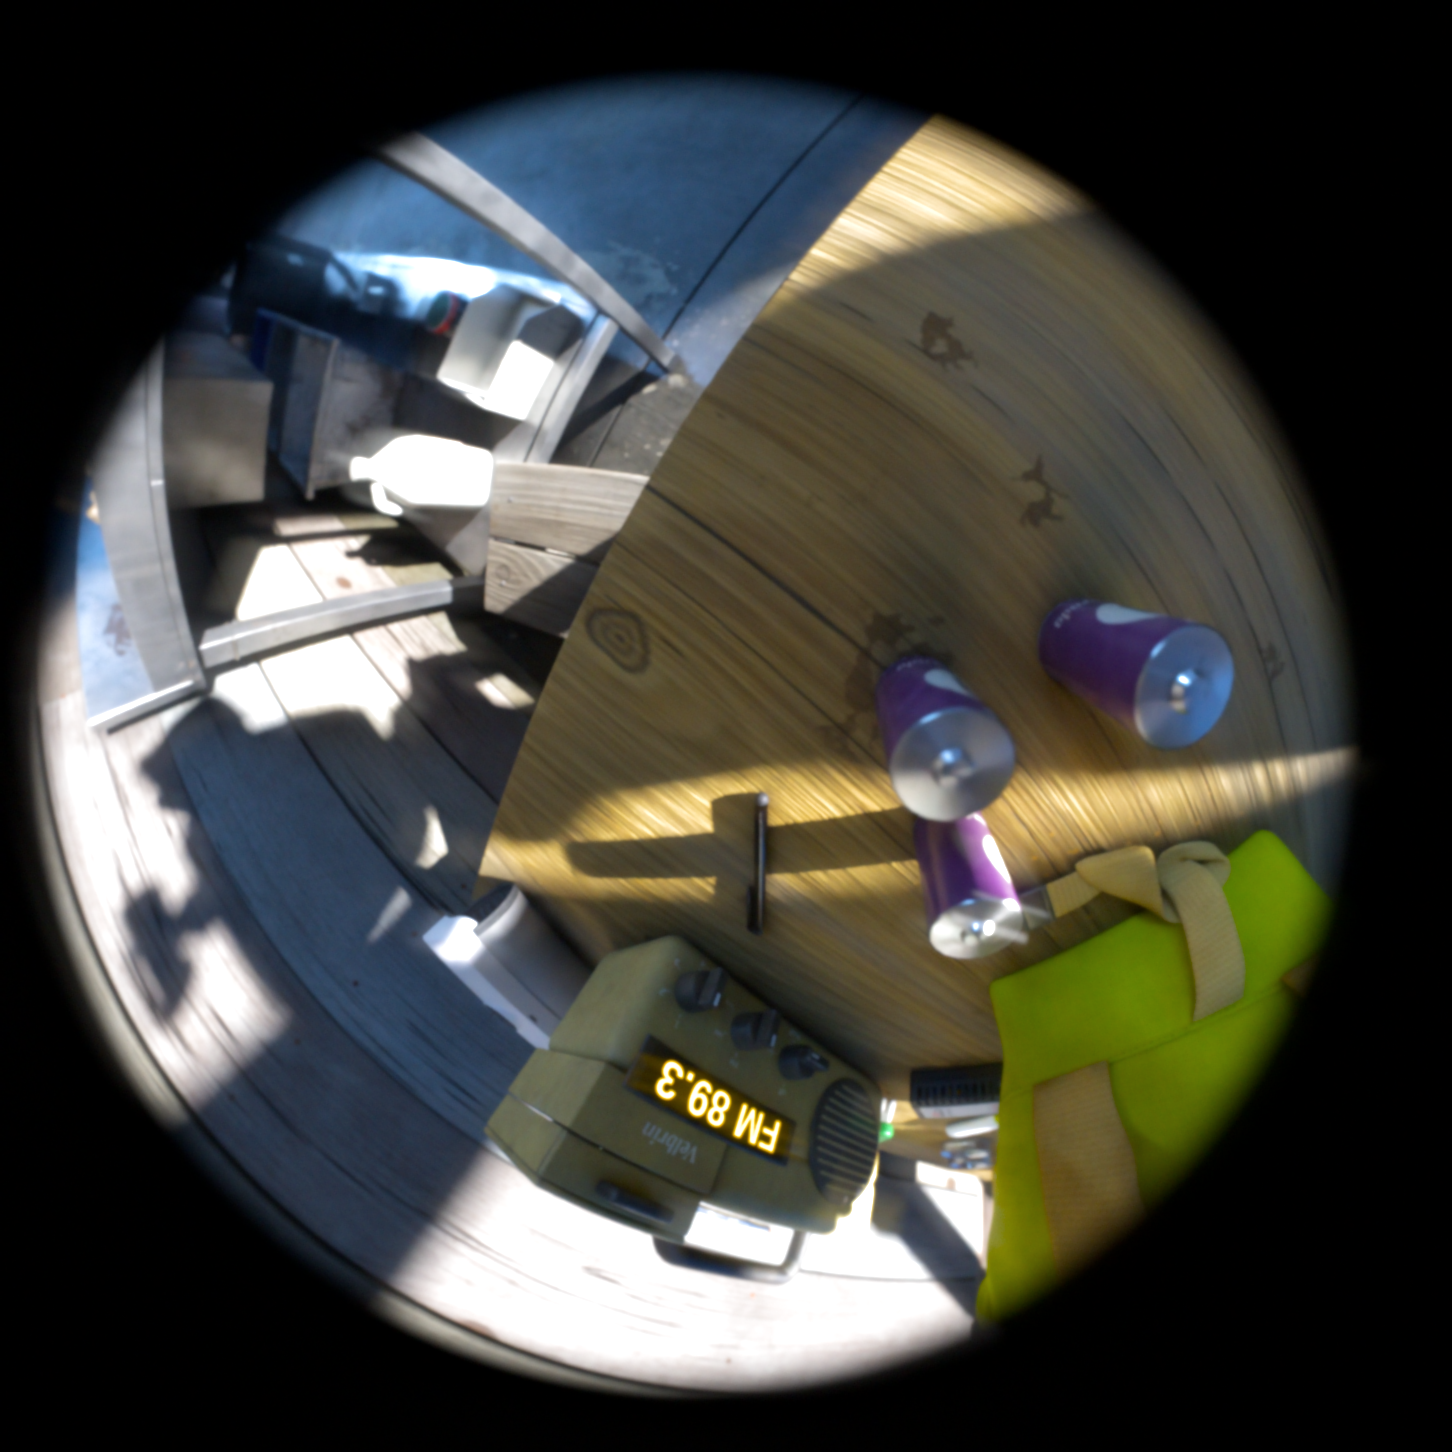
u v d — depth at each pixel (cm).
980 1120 23.9
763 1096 18.6
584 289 37.3
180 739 26.3
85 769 14.3
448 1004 32.7
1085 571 8.8
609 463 83.1
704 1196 12.9
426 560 83.9
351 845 37.0
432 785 49.9
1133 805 10.6
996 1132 25.8
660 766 19.0
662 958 21.7
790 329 9.0
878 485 10.6
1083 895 12.4
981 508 9.5
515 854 29.0
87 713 14.5
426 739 54.0
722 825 19.1
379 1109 20.8
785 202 39.3
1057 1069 10.0
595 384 74.4
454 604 79.5
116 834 15.6
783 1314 17.3
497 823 28.0
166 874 18.8
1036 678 10.9
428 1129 22.1
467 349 49.1
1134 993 9.2
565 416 58.9
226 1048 14.8
